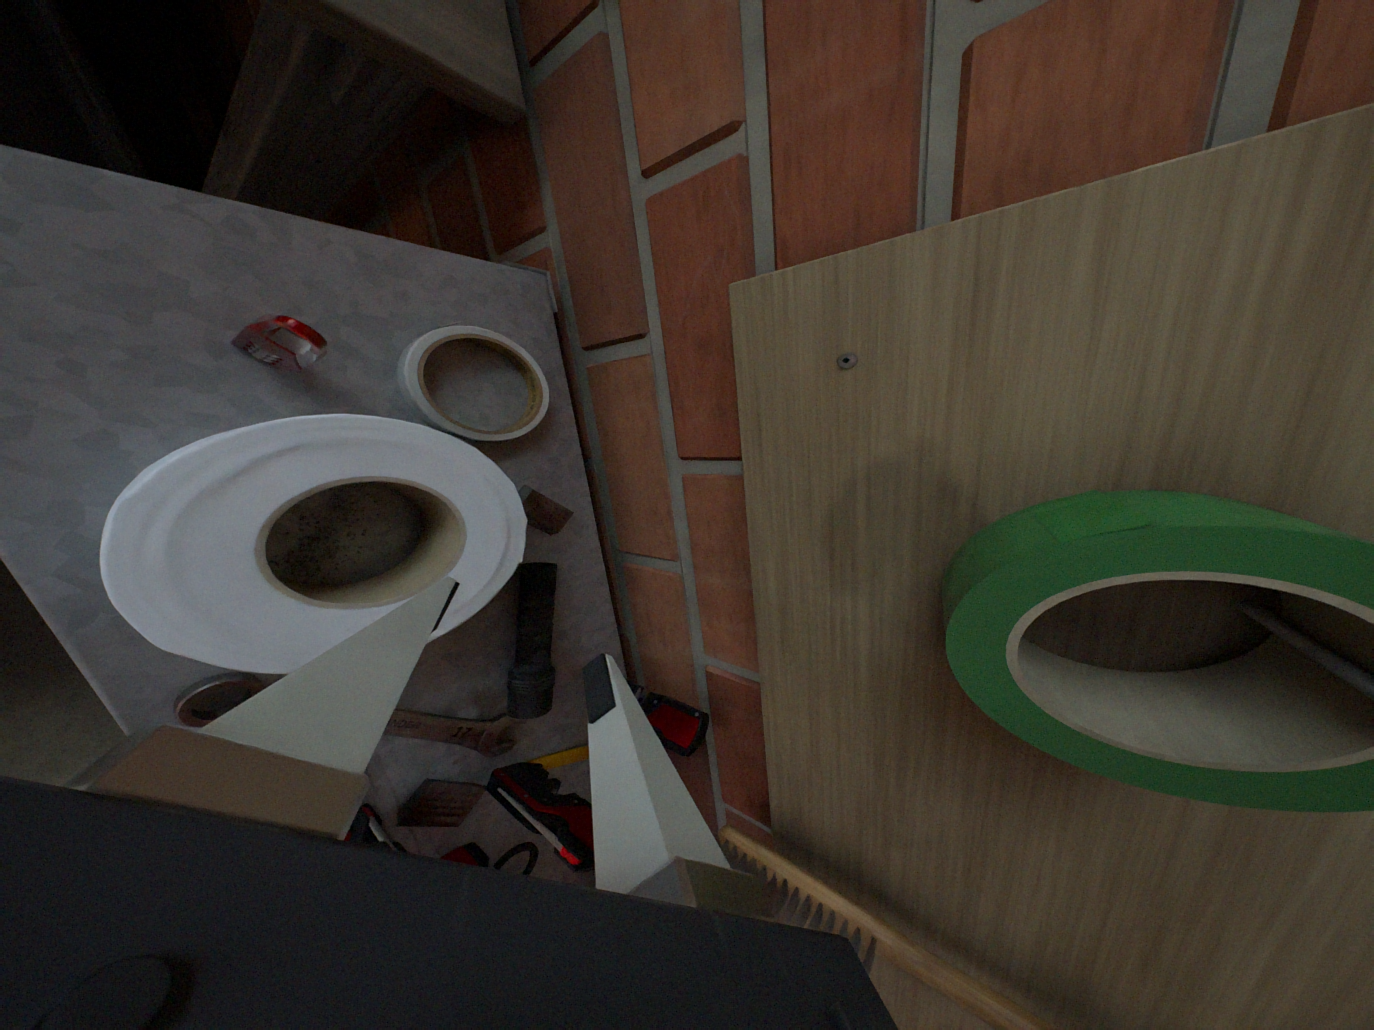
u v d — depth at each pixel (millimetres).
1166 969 208
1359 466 128
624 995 51
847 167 202
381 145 325
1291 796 118
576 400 368
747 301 221
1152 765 131
